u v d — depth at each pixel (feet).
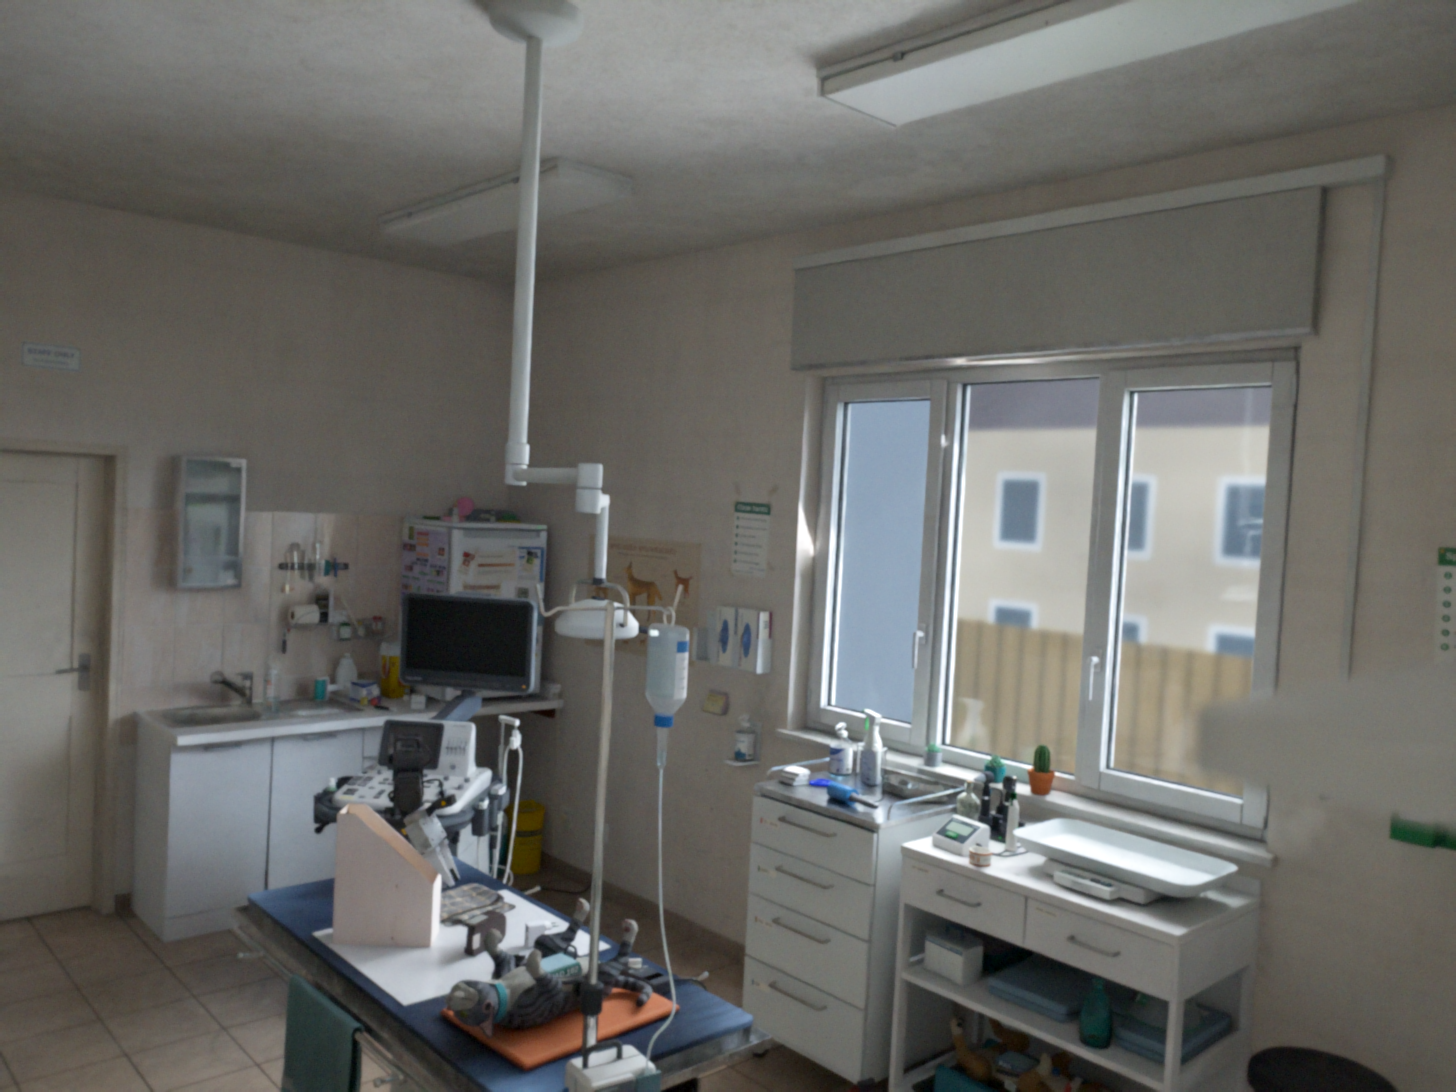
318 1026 8.031
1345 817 9.525
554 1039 7.290
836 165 11.468
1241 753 1.137
